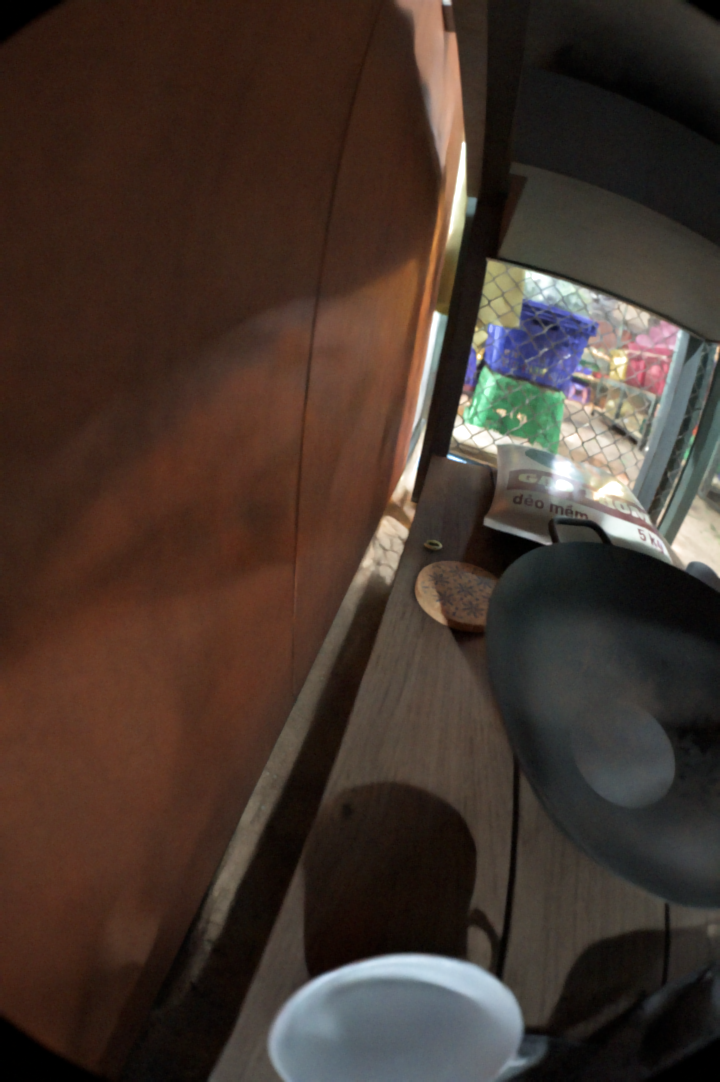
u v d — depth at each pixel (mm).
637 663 283
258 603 227
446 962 76
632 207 181
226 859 261
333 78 93
